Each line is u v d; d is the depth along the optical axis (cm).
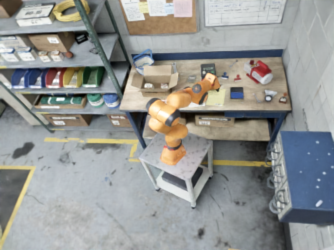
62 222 272.2
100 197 283.1
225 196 266.0
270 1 206.7
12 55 234.7
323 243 153.8
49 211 281.3
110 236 257.5
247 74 241.9
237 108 222.3
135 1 218.0
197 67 258.4
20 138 347.2
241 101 226.2
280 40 238.0
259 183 269.4
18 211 286.0
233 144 300.1
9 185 306.3
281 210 143.7
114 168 301.9
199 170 252.5
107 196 282.7
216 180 277.3
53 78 274.2
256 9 213.7
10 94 277.2
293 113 217.3
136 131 277.2
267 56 252.6
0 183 309.8
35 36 229.7
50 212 280.3
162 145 215.8
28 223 276.4
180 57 265.2
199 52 257.9
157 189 273.3
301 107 197.1
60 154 323.5
